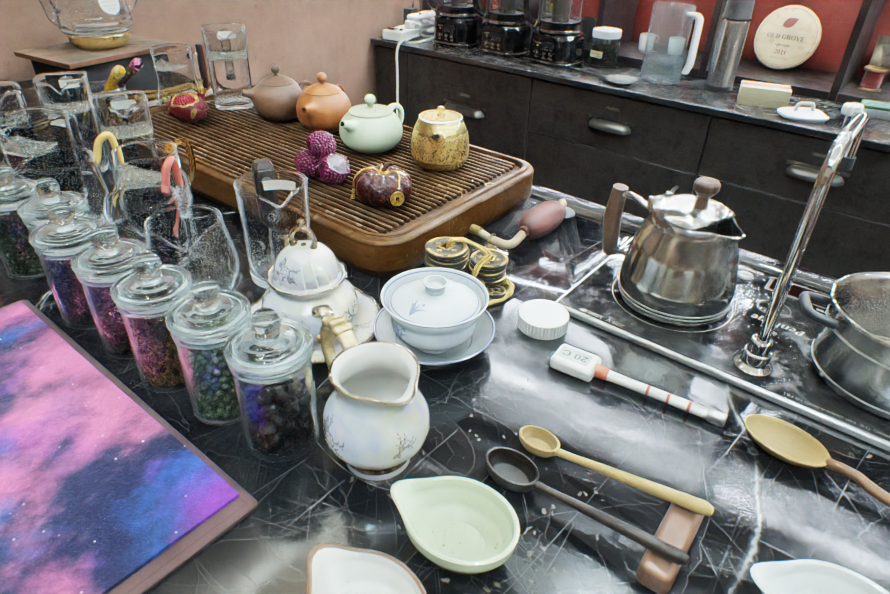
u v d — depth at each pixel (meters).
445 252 0.735
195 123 1.111
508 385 0.623
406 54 2.289
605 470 0.507
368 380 0.549
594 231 0.913
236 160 0.971
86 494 0.491
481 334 0.662
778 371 0.637
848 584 0.424
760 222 1.741
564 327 0.692
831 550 0.474
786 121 1.593
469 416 0.585
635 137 1.868
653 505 0.505
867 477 0.535
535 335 0.688
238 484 0.508
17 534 0.460
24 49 1.500
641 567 0.437
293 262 0.616
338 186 0.893
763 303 0.743
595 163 1.987
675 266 0.667
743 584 0.449
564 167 2.065
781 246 1.732
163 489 0.497
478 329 0.672
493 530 0.468
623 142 1.898
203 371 0.535
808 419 0.593
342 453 0.490
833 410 0.590
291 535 0.473
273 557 0.457
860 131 0.607
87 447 0.532
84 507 0.481
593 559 0.462
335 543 0.468
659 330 0.692
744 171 1.711
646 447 0.558
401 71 2.338
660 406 0.603
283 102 1.086
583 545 0.472
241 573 0.446
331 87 1.049
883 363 0.559
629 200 1.966
